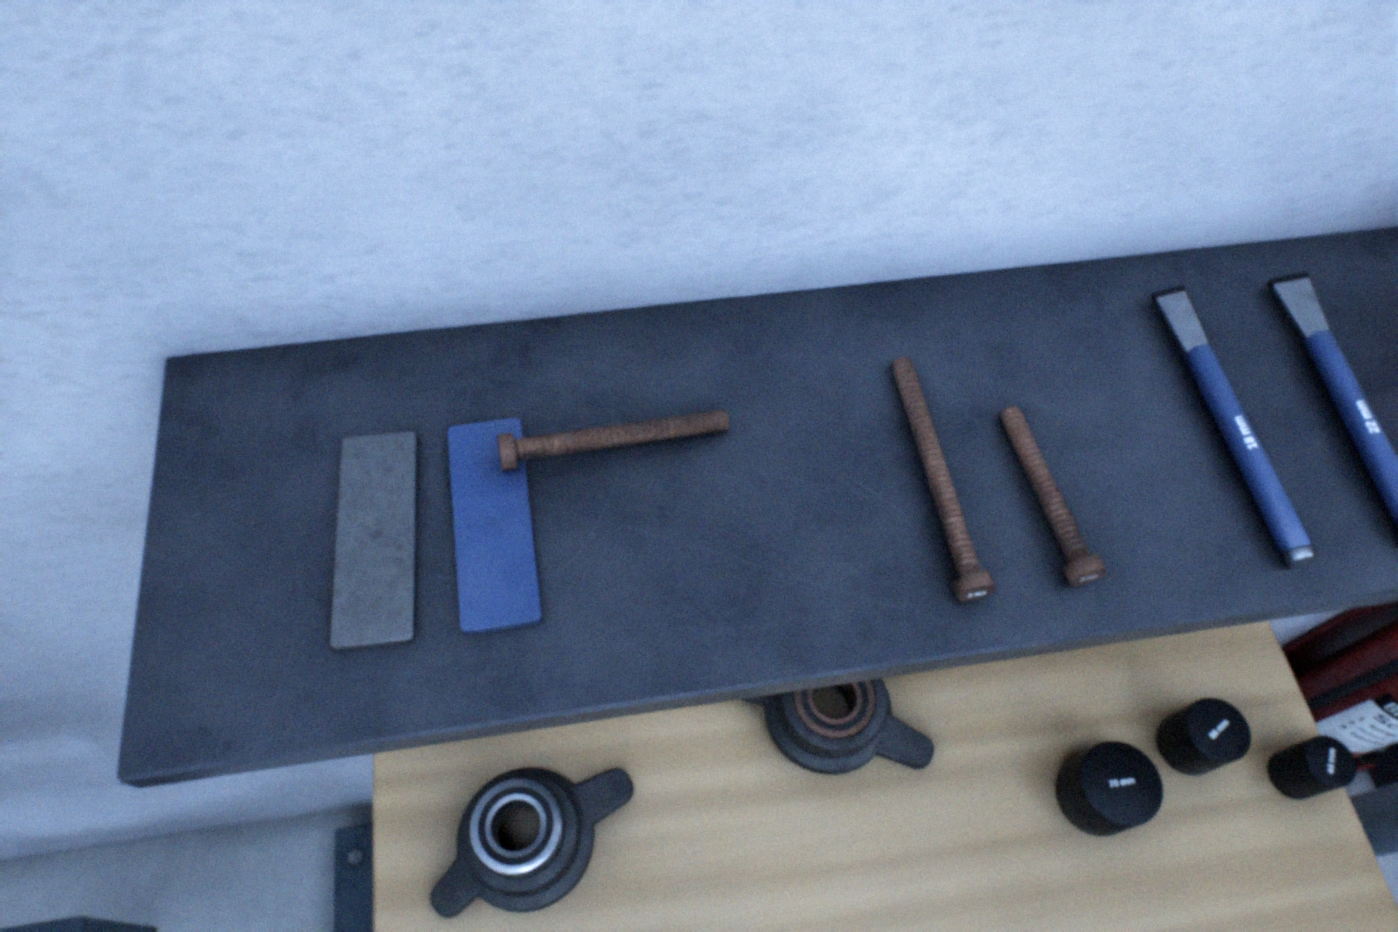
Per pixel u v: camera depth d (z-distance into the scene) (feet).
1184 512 1.761
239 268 1.681
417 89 1.423
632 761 2.871
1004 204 1.848
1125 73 1.609
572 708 1.558
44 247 1.572
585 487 1.746
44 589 2.599
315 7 1.288
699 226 1.770
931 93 1.582
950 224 1.874
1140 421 1.851
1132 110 1.686
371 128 1.470
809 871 2.743
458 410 1.814
